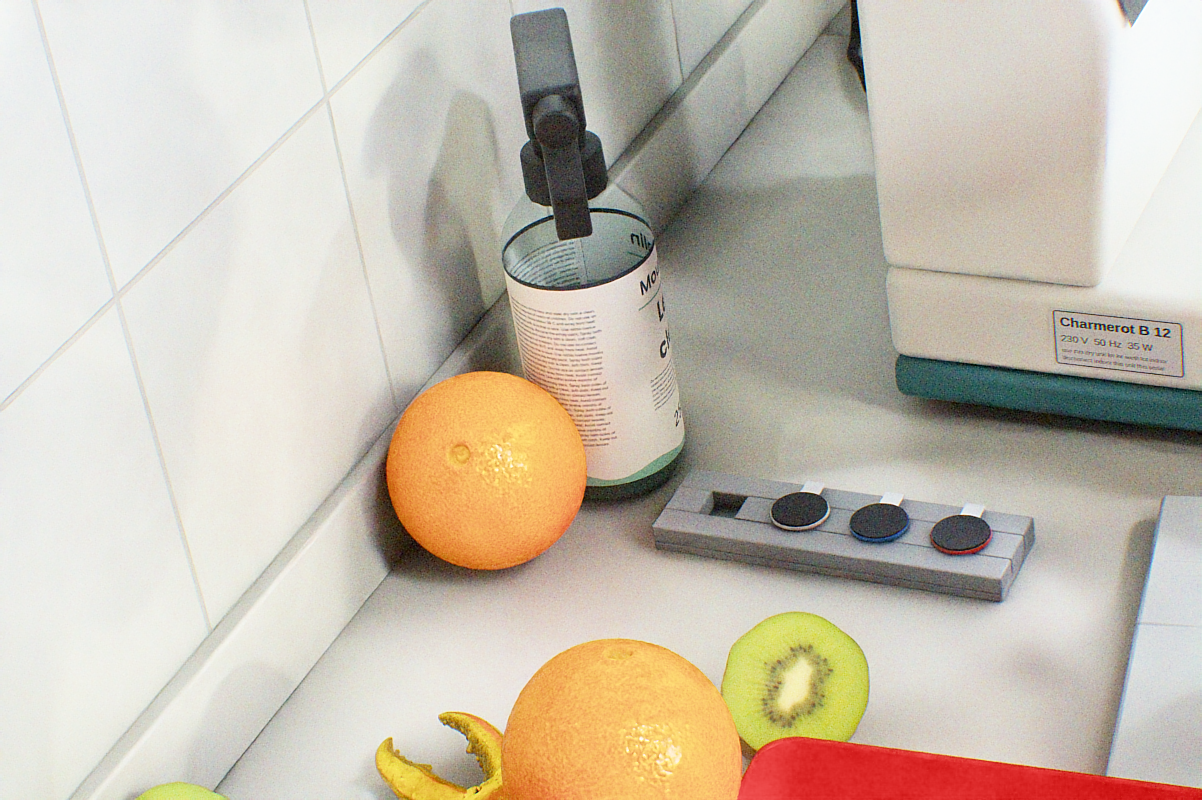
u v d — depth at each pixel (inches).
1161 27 44.68
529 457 43.77
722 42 56.23
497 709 42.64
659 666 36.56
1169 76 45.88
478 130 47.64
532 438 43.89
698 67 55.45
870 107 44.47
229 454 41.85
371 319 45.15
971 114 43.68
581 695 36.18
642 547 45.59
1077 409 45.90
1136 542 43.79
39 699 38.28
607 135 52.15
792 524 44.48
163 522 40.49
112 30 38.03
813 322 50.60
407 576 45.87
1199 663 40.39
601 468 46.20
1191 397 44.93
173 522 40.72
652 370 45.66
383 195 45.04
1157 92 45.29
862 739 40.82
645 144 53.07
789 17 58.57
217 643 41.76
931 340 46.39
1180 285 44.39
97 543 39.08
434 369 47.22
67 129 37.38
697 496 45.75
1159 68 45.10
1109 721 40.36
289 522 43.60
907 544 43.83
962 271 45.44
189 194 40.12
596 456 46.08
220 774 42.05
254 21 41.11
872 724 41.07
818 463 46.86
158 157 39.33
